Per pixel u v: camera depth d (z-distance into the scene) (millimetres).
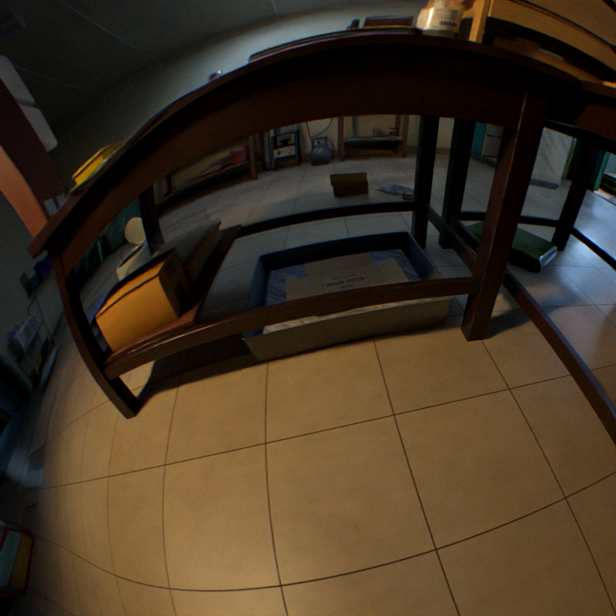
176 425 538
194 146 183
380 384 679
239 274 919
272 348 655
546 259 1103
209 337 490
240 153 1739
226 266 956
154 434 510
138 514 386
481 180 2088
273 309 512
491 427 644
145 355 427
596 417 695
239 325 504
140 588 278
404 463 573
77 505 255
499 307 913
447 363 741
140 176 135
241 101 162
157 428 521
